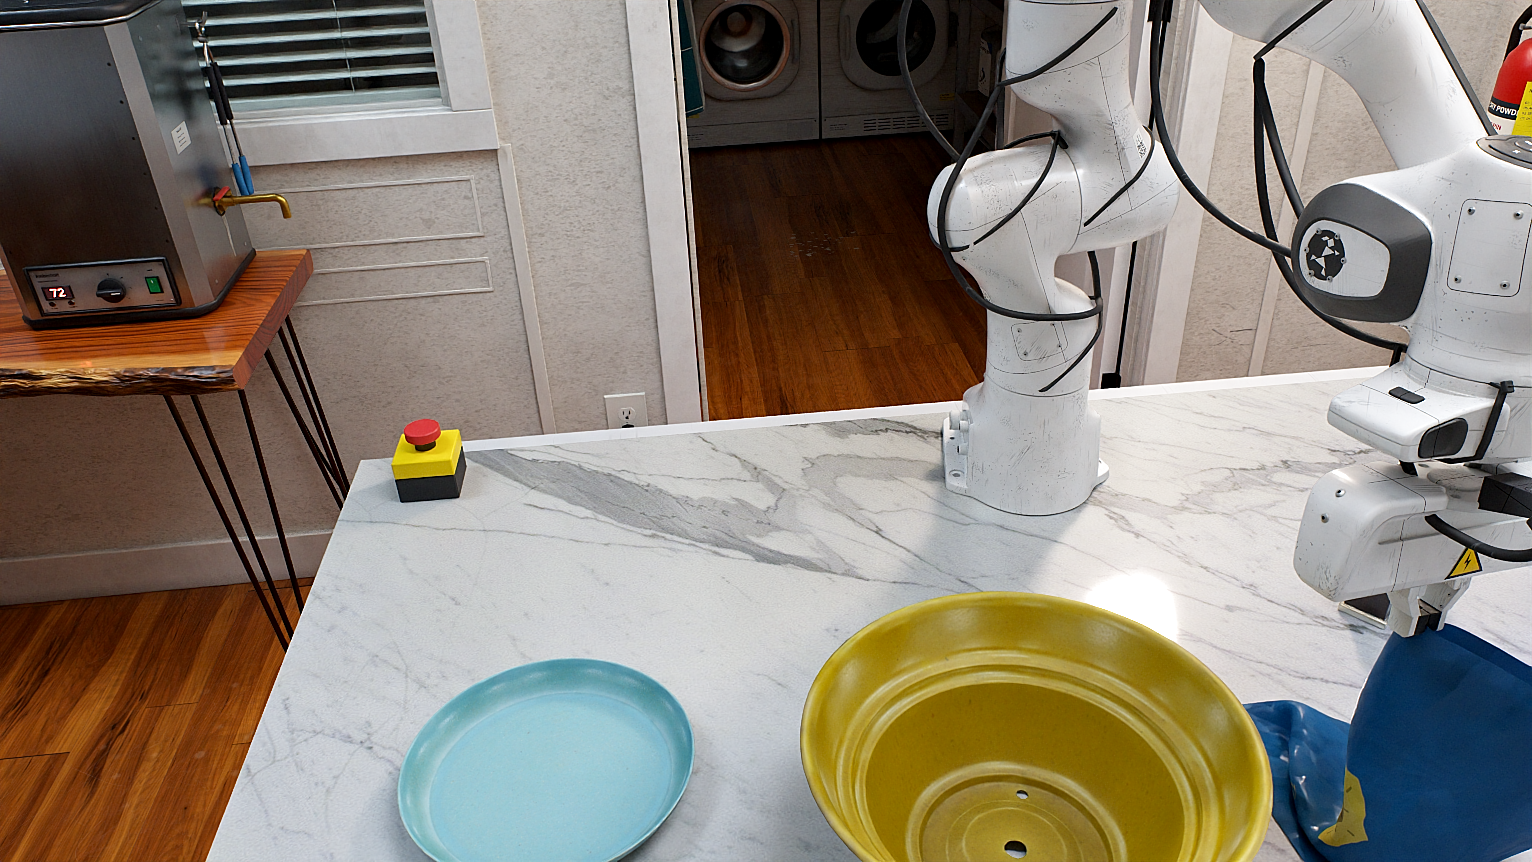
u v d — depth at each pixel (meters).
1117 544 1.209
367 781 0.974
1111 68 1.035
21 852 1.865
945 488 1.311
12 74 1.591
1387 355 2.446
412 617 1.155
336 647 1.121
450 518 1.301
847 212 4.176
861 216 4.136
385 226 2.090
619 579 1.194
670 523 1.275
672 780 0.951
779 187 4.436
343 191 2.050
